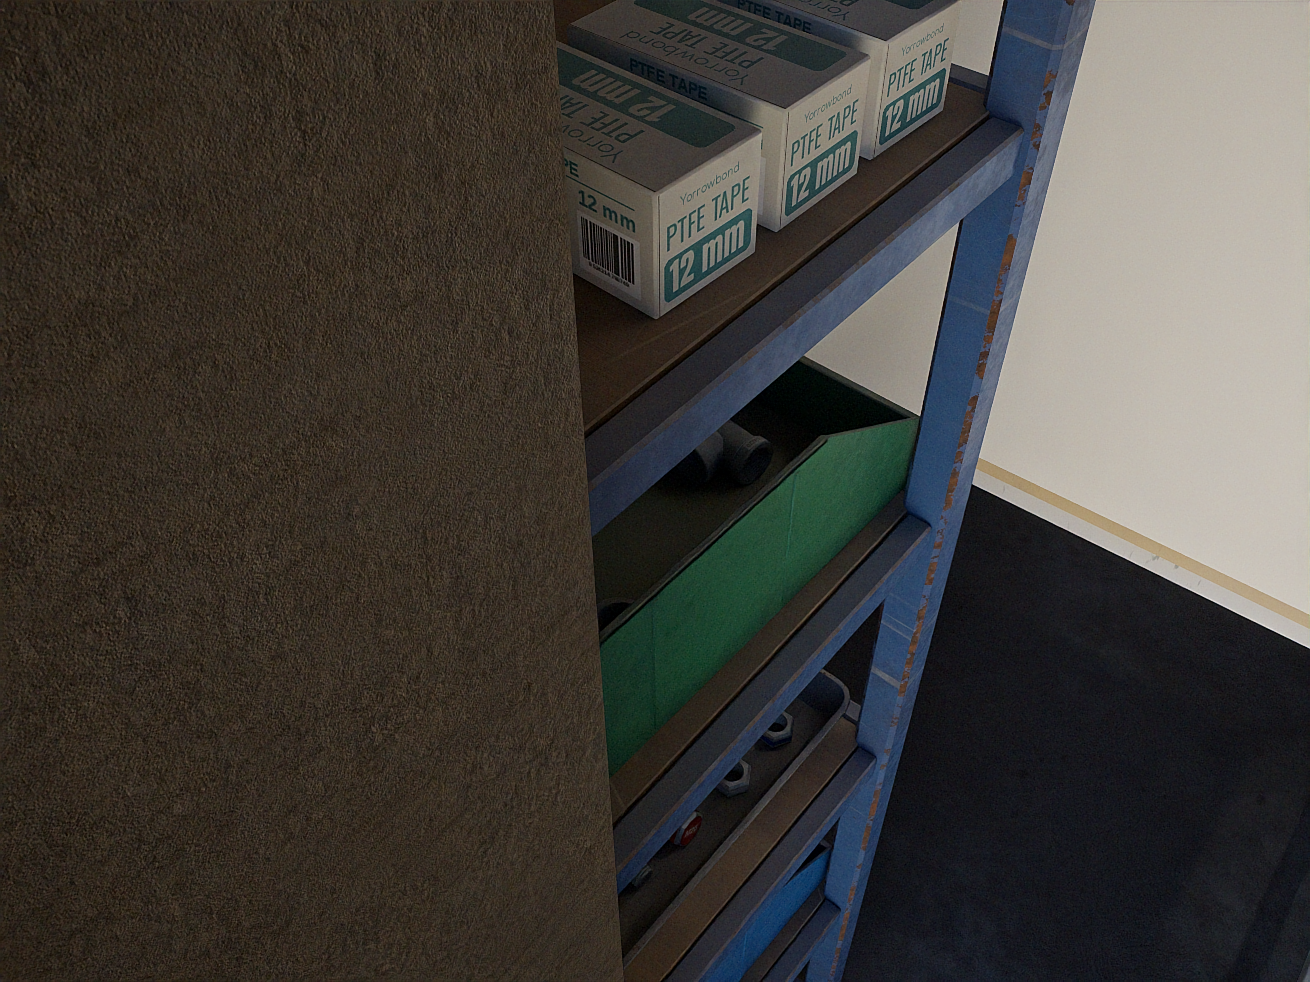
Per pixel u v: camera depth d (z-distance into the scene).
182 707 0.192
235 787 0.212
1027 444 1.091
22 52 0.125
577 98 0.499
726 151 0.470
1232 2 0.765
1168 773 1.868
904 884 1.747
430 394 0.204
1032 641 2.048
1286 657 2.019
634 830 0.662
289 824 0.231
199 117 0.145
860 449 0.736
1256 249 0.850
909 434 0.793
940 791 1.852
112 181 0.140
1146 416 0.992
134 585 0.172
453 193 0.185
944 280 1.041
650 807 0.671
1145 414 0.991
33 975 0.194
